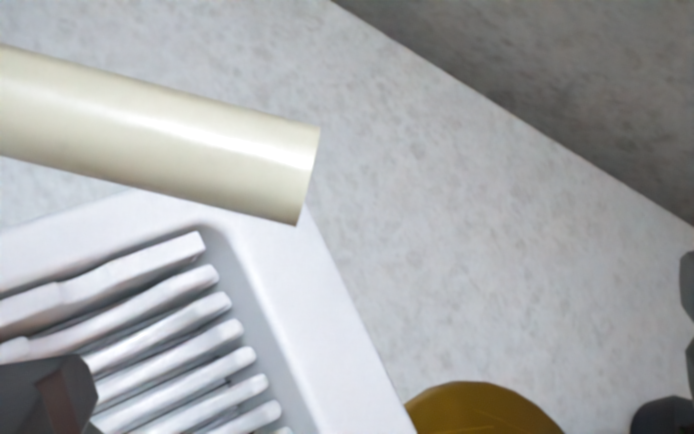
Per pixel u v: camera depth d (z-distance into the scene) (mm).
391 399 211
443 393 277
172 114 83
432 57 368
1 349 169
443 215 315
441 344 295
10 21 251
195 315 194
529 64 363
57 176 243
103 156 83
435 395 276
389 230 300
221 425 205
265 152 83
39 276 177
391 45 331
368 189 301
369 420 206
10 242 176
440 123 331
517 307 319
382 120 315
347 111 308
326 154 296
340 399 204
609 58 354
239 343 212
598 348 334
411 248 302
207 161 83
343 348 209
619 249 361
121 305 195
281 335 202
